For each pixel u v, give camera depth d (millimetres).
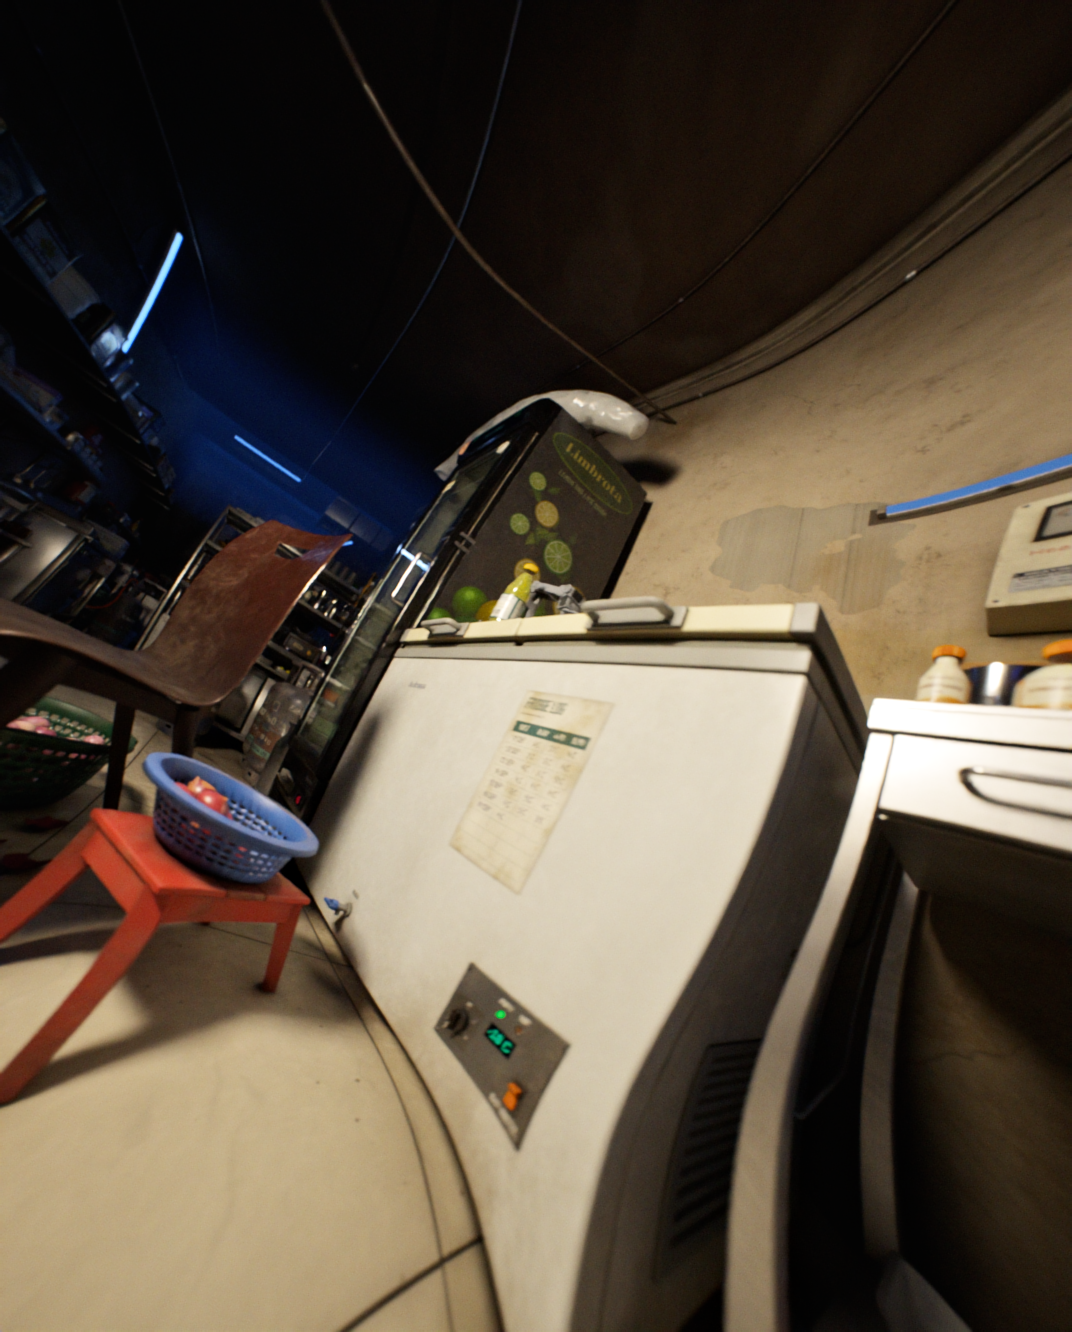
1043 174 1419
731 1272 372
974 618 899
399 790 1030
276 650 3138
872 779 466
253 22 2239
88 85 2621
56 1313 365
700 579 1685
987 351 1222
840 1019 745
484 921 656
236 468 6080
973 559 957
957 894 622
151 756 609
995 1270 608
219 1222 414
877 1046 671
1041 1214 601
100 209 2835
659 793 563
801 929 594
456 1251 468
